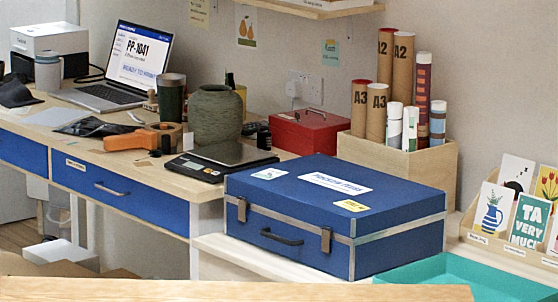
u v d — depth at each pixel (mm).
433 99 4045
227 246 3712
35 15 6165
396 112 3882
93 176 4213
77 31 4986
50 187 5700
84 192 4264
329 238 3485
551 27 3692
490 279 3431
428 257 3480
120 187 4118
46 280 2948
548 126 3754
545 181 3704
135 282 2948
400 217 3542
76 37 4989
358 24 4215
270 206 3640
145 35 4778
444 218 3657
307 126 4116
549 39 3703
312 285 2948
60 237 5792
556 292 3289
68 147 4228
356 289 2930
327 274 3532
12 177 6267
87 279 2958
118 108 4593
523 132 3821
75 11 5269
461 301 2873
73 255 5122
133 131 4321
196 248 3894
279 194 3607
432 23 3998
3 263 5028
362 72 4237
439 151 3903
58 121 4466
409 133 3852
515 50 3794
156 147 4179
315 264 3553
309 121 4168
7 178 6252
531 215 3652
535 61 3750
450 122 4011
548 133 3758
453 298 2888
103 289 2907
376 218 3483
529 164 3743
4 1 6054
